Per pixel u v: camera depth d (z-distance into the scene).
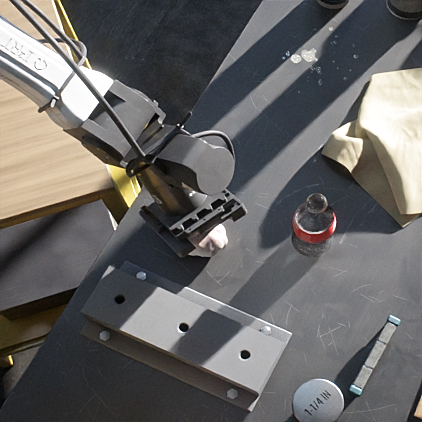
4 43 0.904
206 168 0.966
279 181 1.247
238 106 1.299
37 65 0.918
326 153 1.236
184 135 0.972
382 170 1.245
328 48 1.341
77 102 0.935
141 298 1.120
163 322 1.107
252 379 1.076
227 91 1.310
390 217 1.223
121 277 1.132
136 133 0.972
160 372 1.134
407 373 1.132
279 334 1.147
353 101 1.302
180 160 0.951
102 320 1.108
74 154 1.251
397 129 1.254
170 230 1.052
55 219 1.898
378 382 1.127
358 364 1.137
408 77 1.316
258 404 1.116
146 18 2.408
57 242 1.876
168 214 1.066
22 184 1.231
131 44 2.373
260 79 1.318
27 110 1.281
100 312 1.113
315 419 1.072
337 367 1.136
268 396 1.121
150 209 1.089
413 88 1.308
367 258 1.198
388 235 1.212
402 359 1.140
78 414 1.112
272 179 1.249
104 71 2.338
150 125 1.005
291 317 1.164
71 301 1.175
